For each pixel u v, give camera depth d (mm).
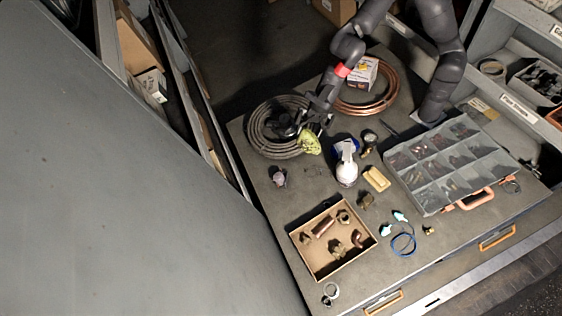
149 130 420
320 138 1236
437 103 1020
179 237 336
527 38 996
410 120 1179
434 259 907
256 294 511
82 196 215
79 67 313
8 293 131
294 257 1011
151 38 1057
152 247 271
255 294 505
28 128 197
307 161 1194
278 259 940
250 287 498
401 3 1292
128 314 199
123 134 333
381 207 1029
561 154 1073
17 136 185
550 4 705
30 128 199
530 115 885
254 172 1227
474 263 1075
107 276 199
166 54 948
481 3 879
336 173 1035
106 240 216
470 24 946
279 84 1789
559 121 883
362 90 1316
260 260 681
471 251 1097
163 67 965
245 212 813
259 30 2123
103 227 220
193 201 447
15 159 174
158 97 861
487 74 1012
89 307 172
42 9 296
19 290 137
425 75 1466
